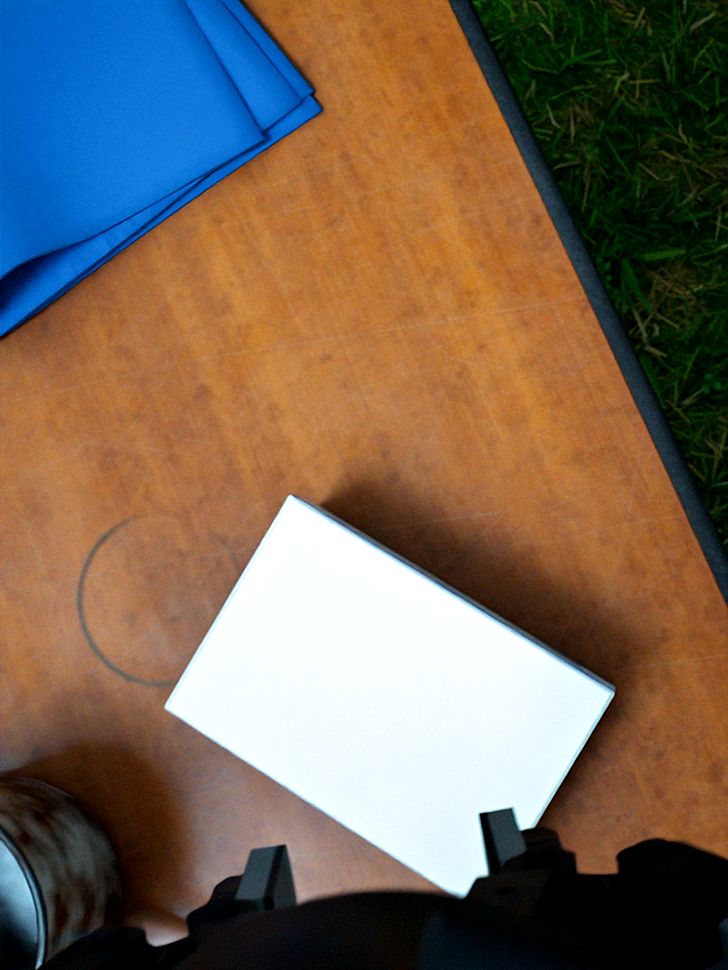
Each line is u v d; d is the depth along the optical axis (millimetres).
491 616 482
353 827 482
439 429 535
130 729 544
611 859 512
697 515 519
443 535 532
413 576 486
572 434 527
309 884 528
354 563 489
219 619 496
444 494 533
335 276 547
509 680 478
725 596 514
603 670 518
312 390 544
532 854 251
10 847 462
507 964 121
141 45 559
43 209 548
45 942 458
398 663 484
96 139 557
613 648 518
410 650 484
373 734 483
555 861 250
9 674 554
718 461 1243
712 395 1249
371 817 481
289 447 544
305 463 542
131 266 560
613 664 518
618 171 1279
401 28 551
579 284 532
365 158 549
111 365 558
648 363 1249
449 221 542
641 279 1268
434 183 544
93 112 558
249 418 547
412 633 484
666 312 1262
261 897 261
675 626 515
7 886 542
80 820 524
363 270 545
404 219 544
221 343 552
